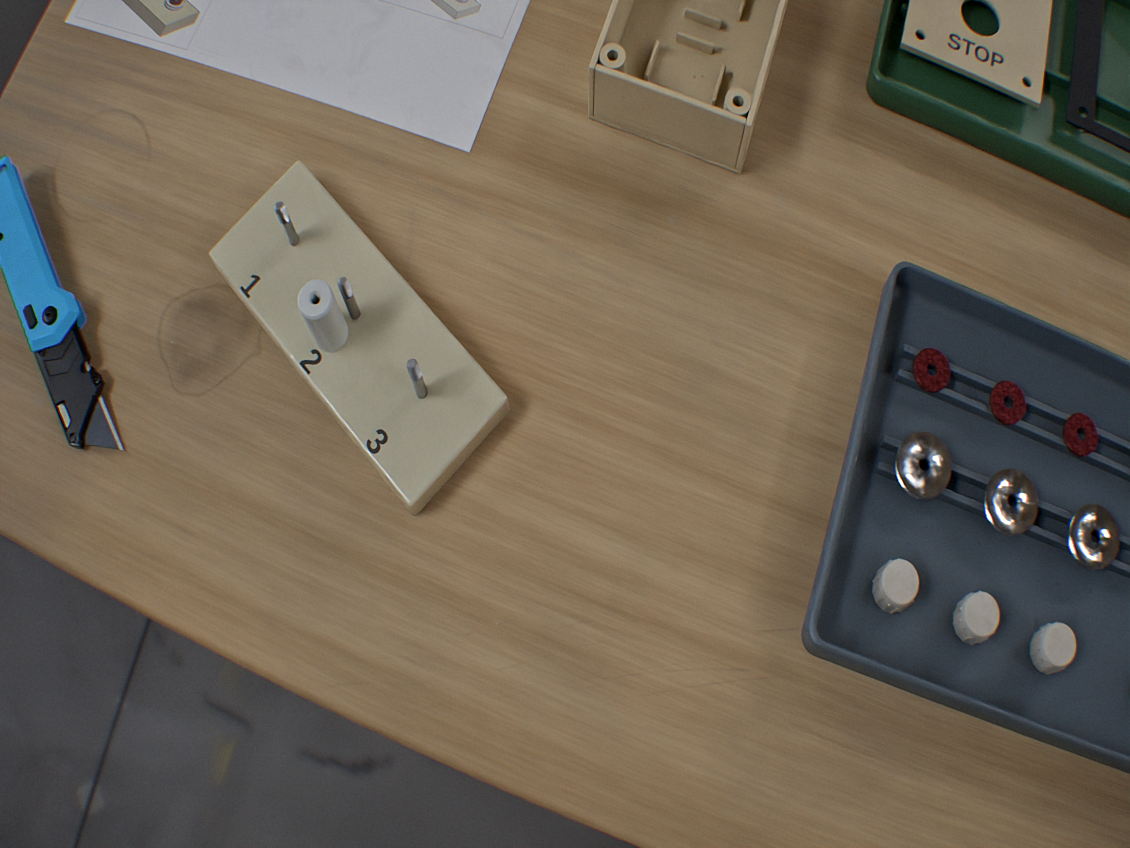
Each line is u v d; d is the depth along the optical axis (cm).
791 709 45.1
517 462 48.1
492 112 53.0
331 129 52.8
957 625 45.1
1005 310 47.8
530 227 51.2
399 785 130.5
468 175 52.0
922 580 46.2
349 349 47.8
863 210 51.5
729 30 54.0
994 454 47.8
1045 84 53.4
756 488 47.7
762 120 52.9
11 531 47.1
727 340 49.6
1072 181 51.0
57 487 47.7
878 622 45.8
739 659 45.7
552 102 53.1
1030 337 48.8
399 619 46.2
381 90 53.3
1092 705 44.6
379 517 47.4
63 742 131.1
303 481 47.8
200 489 47.7
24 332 49.9
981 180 52.1
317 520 47.4
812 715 45.0
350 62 53.8
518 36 54.2
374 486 47.8
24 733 131.3
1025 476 46.3
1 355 49.6
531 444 48.3
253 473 47.9
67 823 128.1
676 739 44.8
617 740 44.8
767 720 45.0
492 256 50.8
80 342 48.7
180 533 47.2
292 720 132.5
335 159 52.3
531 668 45.6
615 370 49.3
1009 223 51.4
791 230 51.2
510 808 129.8
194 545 47.0
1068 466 47.6
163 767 130.6
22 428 48.5
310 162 52.3
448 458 46.5
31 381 49.2
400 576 46.7
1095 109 53.1
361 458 48.1
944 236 51.2
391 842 128.5
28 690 132.9
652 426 48.5
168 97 53.5
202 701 133.0
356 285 48.7
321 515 47.4
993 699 44.7
